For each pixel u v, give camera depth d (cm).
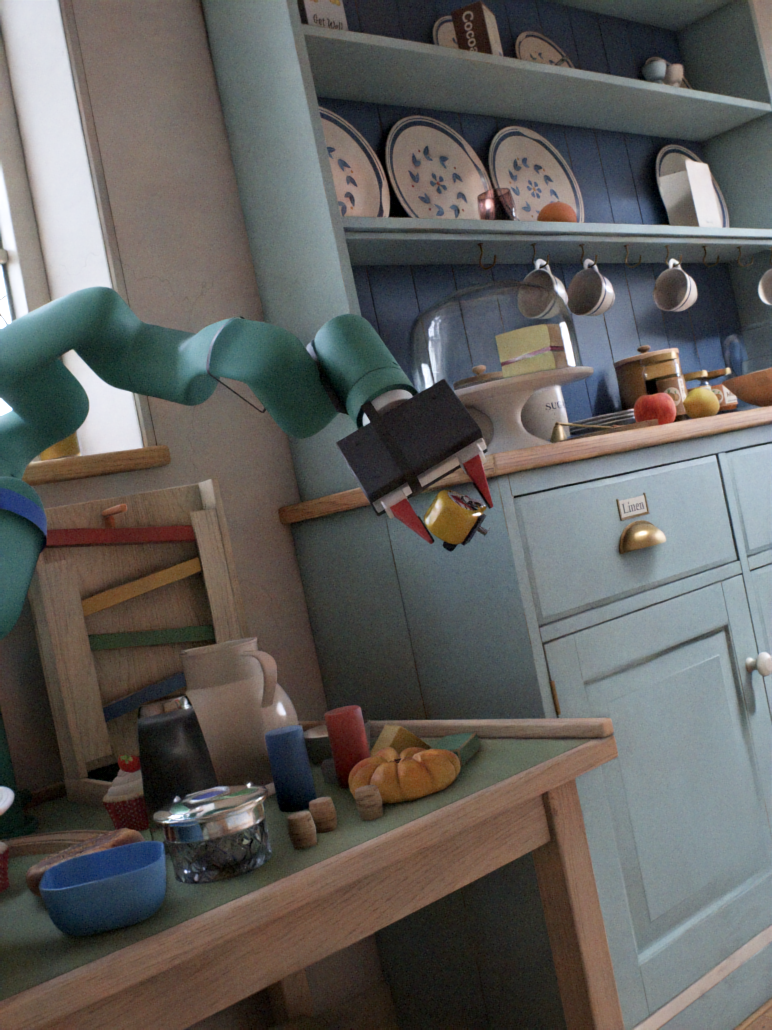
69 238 177.6
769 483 191.9
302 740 117.3
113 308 133.6
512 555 149.3
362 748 121.8
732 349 274.3
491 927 162.4
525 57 236.9
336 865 95.6
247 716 123.4
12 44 183.2
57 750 154.3
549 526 154.6
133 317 137.5
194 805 98.1
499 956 162.1
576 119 241.7
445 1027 173.3
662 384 206.7
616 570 162.4
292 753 116.2
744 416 186.1
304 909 98.3
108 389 175.0
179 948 85.3
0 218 184.8
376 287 202.2
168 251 176.9
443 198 213.3
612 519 163.4
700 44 275.0
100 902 86.6
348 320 127.9
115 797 121.6
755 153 268.9
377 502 117.8
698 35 275.1
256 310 186.1
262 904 90.5
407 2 218.0
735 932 169.0
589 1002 118.2
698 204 240.7
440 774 111.1
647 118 250.9
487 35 205.9
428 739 139.2
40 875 97.8
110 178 172.0
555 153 237.7
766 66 264.8
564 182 237.9
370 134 206.6
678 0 260.0
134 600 154.2
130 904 87.1
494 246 201.7
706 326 268.3
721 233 241.5
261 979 94.5
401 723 143.8
